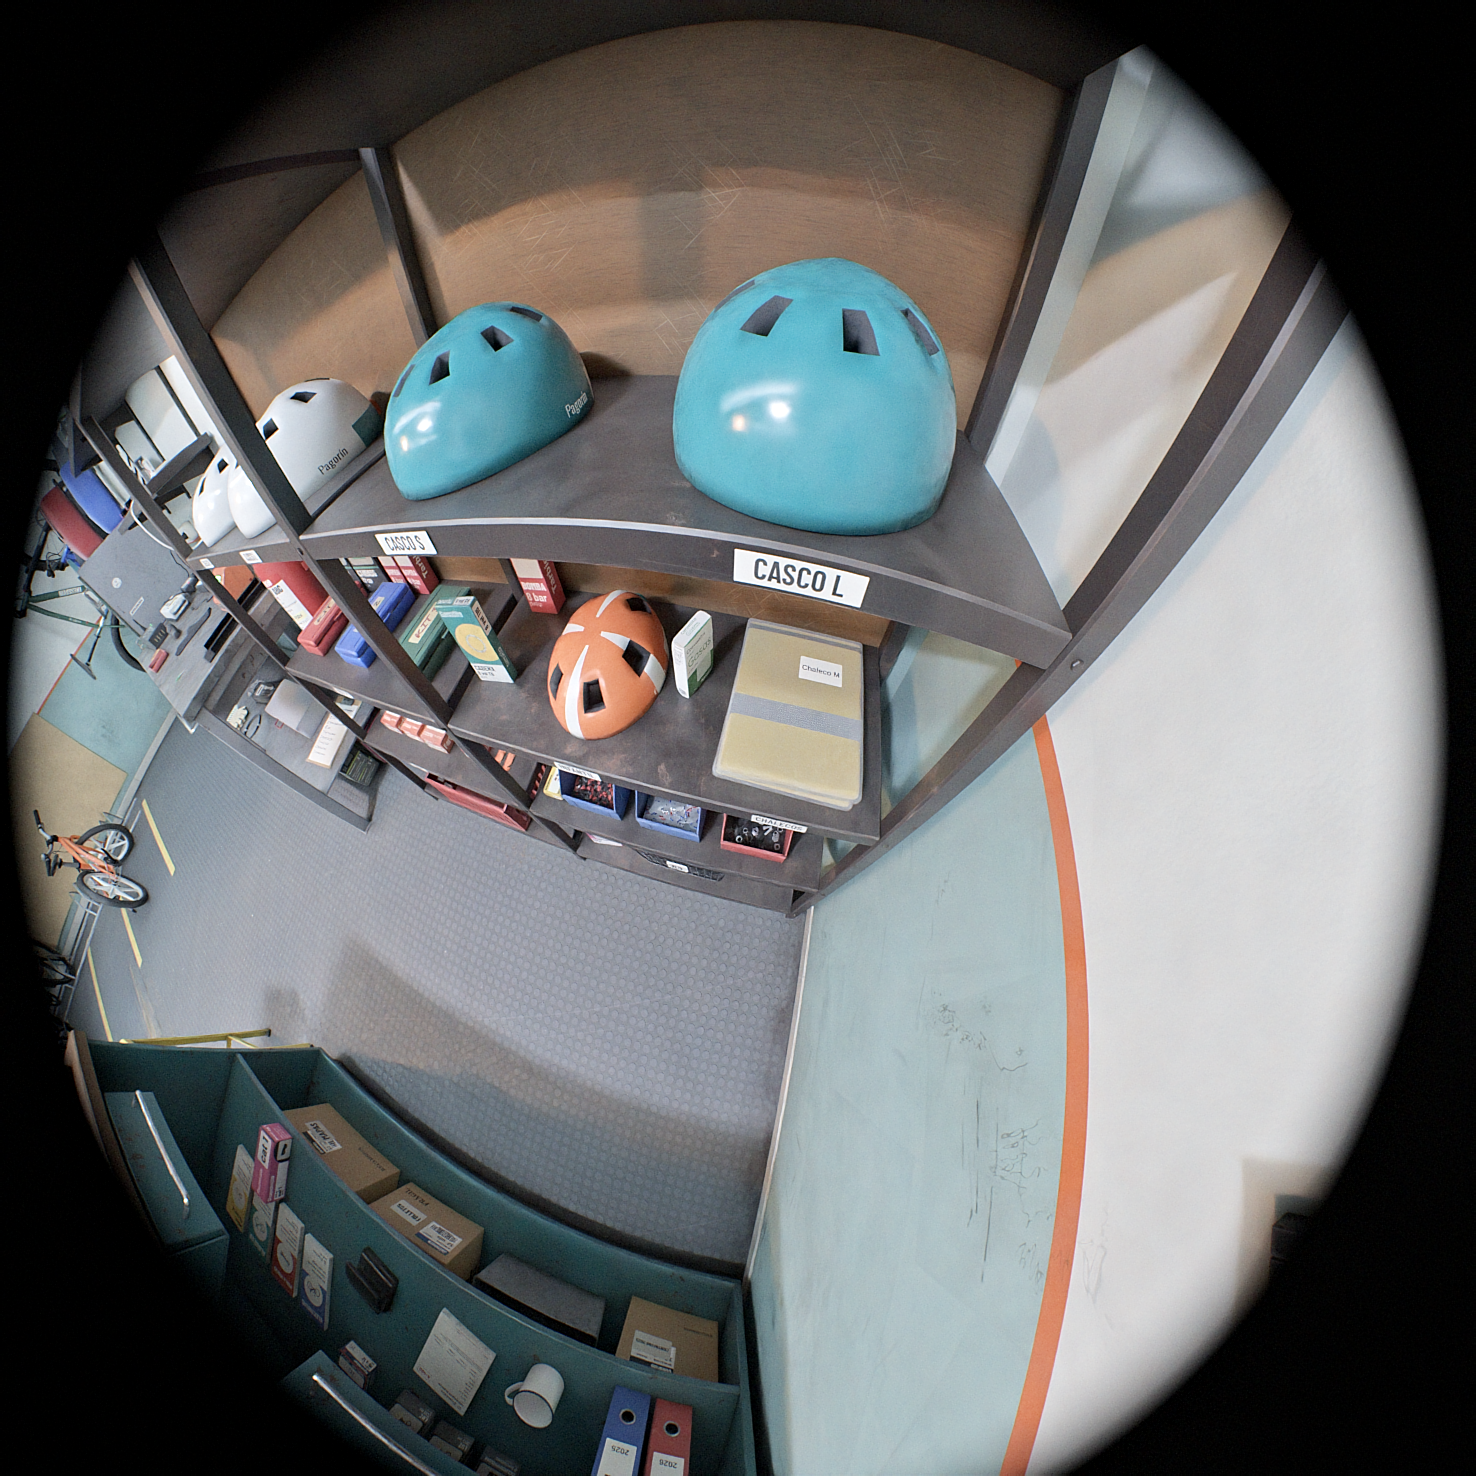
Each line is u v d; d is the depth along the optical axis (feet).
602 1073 3.055
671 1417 0.743
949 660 1.658
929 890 1.480
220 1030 2.168
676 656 1.696
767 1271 1.716
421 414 0.635
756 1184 2.575
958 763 1.029
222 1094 1.134
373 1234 1.100
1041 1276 0.318
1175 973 0.365
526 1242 1.917
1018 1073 0.676
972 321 0.822
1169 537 0.352
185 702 1.541
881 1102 1.315
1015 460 1.110
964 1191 0.657
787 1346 0.999
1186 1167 0.197
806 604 2.036
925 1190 0.807
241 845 3.583
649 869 3.788
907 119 0.426
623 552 0.718
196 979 2.344
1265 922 0.224
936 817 1.561
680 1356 1.280
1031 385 0.901
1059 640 0.594
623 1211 2.381
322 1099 2.112
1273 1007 0.172
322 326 0.913
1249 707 0.304
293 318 0.825
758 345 0.503
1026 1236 0.409
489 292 0.964
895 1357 0.482
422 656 1.848
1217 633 0.371
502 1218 1.997
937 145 0.457
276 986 2.766
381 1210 1.463
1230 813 0.325
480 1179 2.289
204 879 3.131
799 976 3.534
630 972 3.568
